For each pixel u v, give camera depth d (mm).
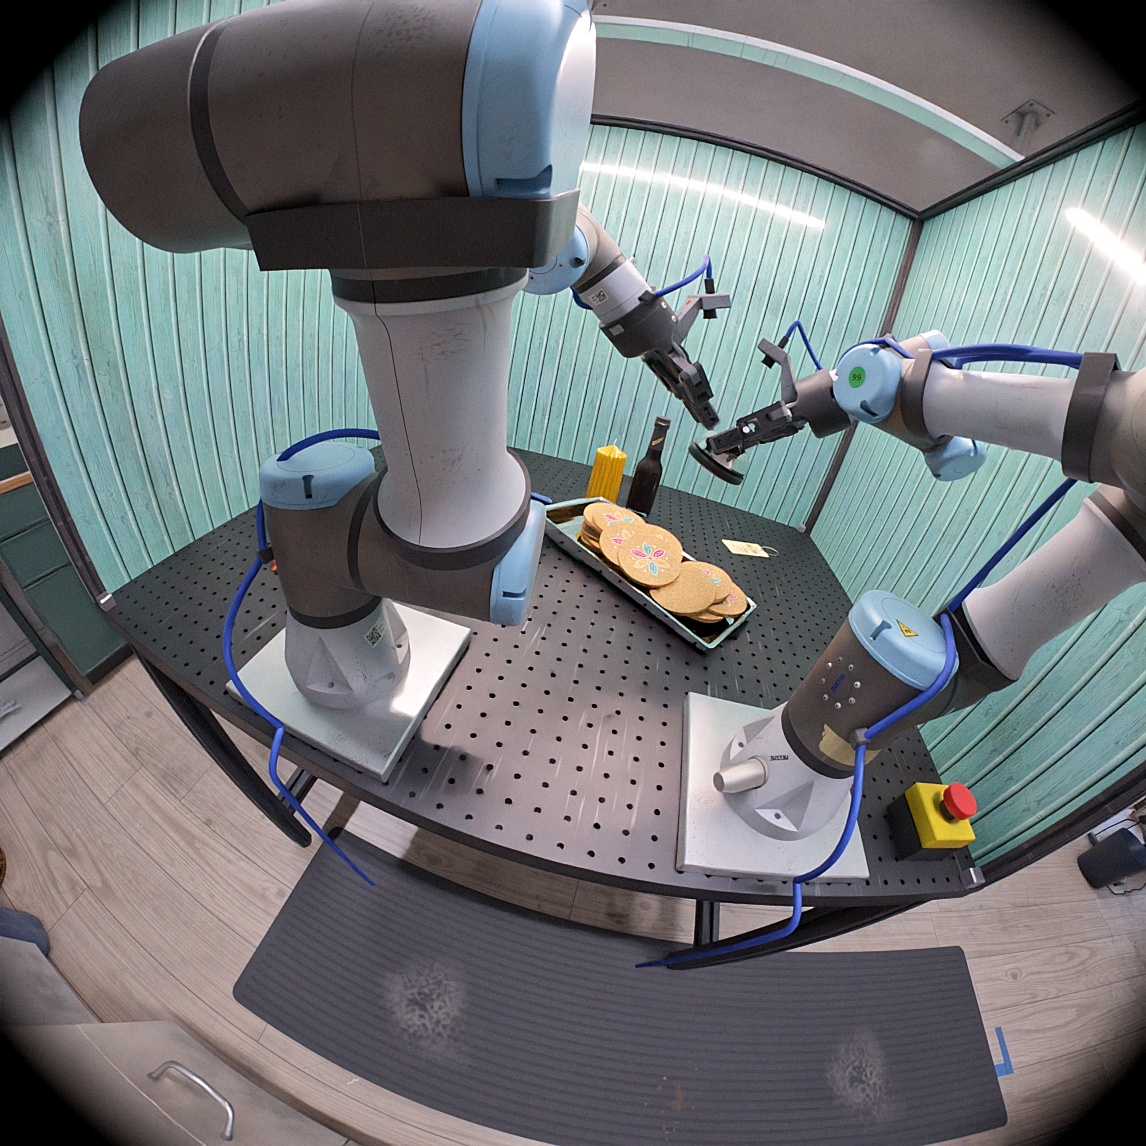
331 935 632
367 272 86
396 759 290
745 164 559
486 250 84
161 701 944
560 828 280
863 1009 592
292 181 61
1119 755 153
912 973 654
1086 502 143
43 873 382
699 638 482
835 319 704
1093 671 199
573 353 887
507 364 152
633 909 874
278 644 335
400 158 60
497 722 355
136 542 346
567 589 554
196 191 56
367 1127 314
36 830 437
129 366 267
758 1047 543
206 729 478
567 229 104
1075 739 199
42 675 729
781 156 520
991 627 205
